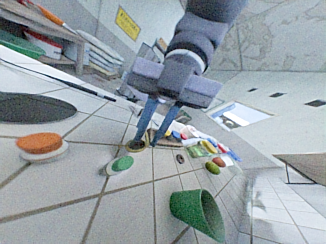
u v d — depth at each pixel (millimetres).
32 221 70
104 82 1760
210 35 73
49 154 81
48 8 988
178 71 69
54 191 87
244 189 426
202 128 1956
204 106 97
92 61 1627
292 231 180
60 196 87
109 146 159
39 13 700
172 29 1905
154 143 133
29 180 83
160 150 243
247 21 1136
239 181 470
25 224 68
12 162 85
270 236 176
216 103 2007
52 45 892
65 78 221
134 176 147
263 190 401
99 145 149
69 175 101
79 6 1248
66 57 1269
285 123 1055
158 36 1974
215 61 2359
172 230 124
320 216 206
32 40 828
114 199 110
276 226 197
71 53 1225
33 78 166
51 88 174
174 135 253
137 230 102
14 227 65
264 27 1074
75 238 76
